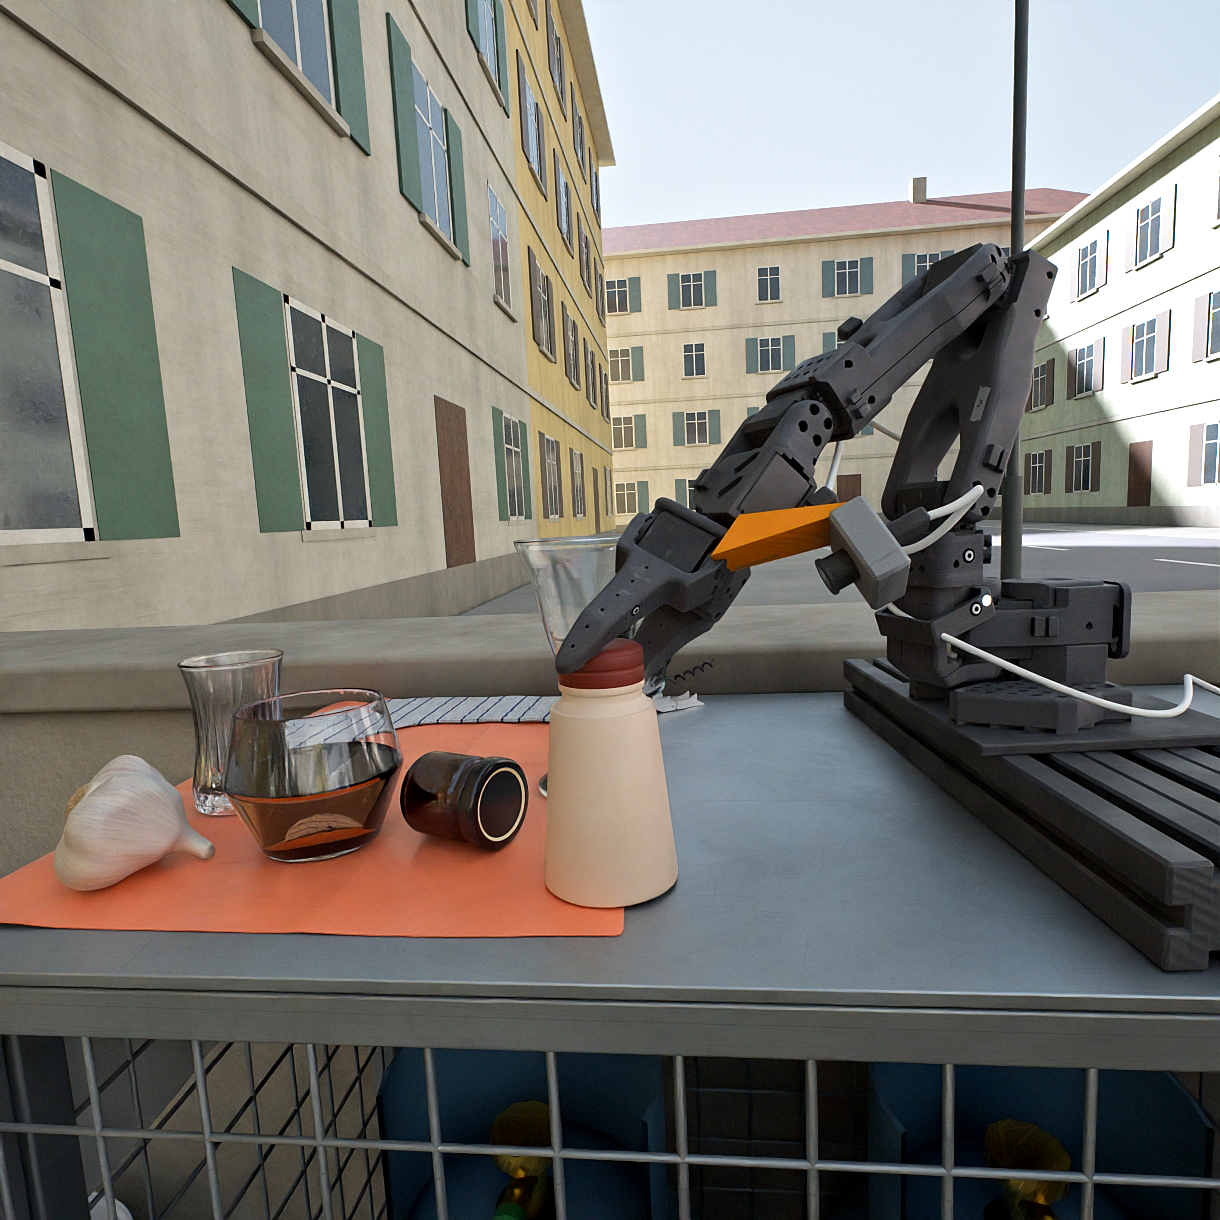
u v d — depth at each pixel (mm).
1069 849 321
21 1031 309
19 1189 340
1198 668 643
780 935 296
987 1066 598
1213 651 640
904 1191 477
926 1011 268
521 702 673
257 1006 296
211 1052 822
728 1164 292
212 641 874
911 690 463
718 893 331
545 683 706
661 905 323
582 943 297
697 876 347
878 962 276
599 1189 562
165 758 781
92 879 347
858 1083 747
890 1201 487
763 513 322
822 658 675
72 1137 366
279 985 285
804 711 617
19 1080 340
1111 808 302
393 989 280
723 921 308
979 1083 600
